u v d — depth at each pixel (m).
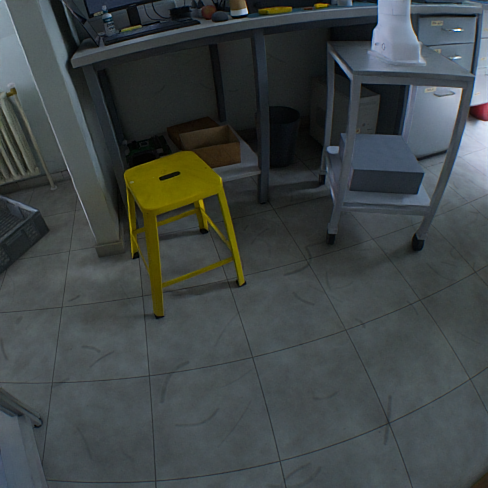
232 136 1.383
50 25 0.918
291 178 1.418
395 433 0.432
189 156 1.006
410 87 0.850
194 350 0.889
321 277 0.927
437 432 0.362
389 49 0.643
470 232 0.731
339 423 0.534
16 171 1.958
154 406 0.772
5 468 0.585
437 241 0.794
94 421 0.778
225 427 0.655
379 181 0.849
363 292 0.807
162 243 1.342
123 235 1.423
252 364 0.782
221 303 1.001
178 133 1.618
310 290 0.906
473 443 0.270
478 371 0.398
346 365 0.652
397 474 0.347
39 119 1.856
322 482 0.432
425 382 0.484
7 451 0.626
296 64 1.558
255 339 0.845
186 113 1.792
